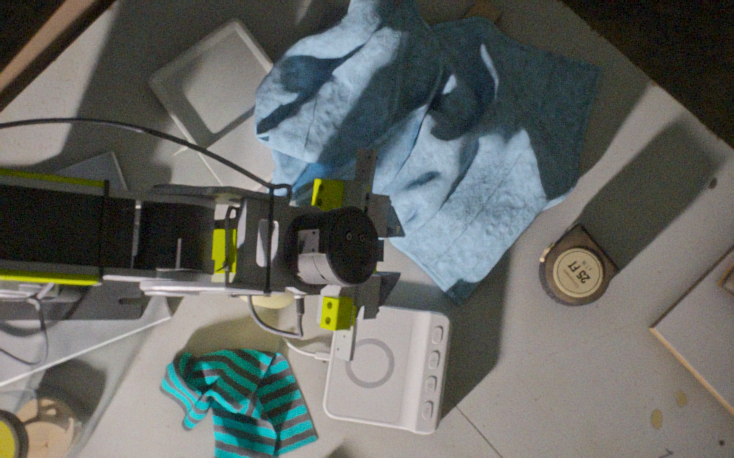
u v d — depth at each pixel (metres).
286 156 0.917
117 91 0.962
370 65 0.879
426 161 0.880
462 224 0.880
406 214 0.888
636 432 0.889
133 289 0.907
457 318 0.913
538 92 0.944
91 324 0.912
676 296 0.910
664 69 1.711
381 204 0.752
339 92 0.894
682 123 0.940
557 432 0.891
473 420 0.895
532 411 0.895
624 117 0.942
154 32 0.972
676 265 0.915
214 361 0.891
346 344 0.760
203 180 0.943
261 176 0.927
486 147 0.877
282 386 0.905
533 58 0.951
